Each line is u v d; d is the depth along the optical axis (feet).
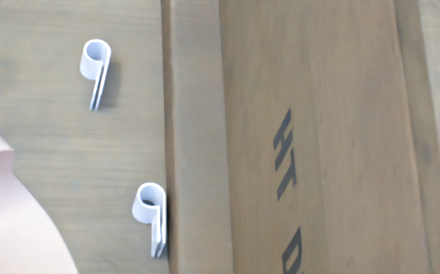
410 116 0.649
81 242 1.272
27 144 1.311
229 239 1.249
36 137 1.317
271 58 1.145
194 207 1.258
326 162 0.783
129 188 1.312
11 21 1.378
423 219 0.623
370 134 0.707
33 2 1.395
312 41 0.830
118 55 1.386
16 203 0.603
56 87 1.351
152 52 1.397
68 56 1.372
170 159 1.302
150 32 1.409
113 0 1.419
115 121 1.346
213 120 1.310
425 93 0.631
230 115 1.290
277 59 1.124
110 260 1.270
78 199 1.294
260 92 1.176
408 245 0.641
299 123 1.043
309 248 0.993
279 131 1.097
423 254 0.621
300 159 1.033
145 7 1.424
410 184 0.643
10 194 0.601
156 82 1.380
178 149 1.286
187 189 1.266
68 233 1.274
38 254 0.599
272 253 1.099
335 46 0.781
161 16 1.413
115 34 1.398
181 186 1.266
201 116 1.309
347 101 0.751
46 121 1.329
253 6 1.224
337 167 0.761
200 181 1.273
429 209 0.617
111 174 1.316
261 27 1.188
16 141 1.310
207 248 1.240
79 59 1.373
